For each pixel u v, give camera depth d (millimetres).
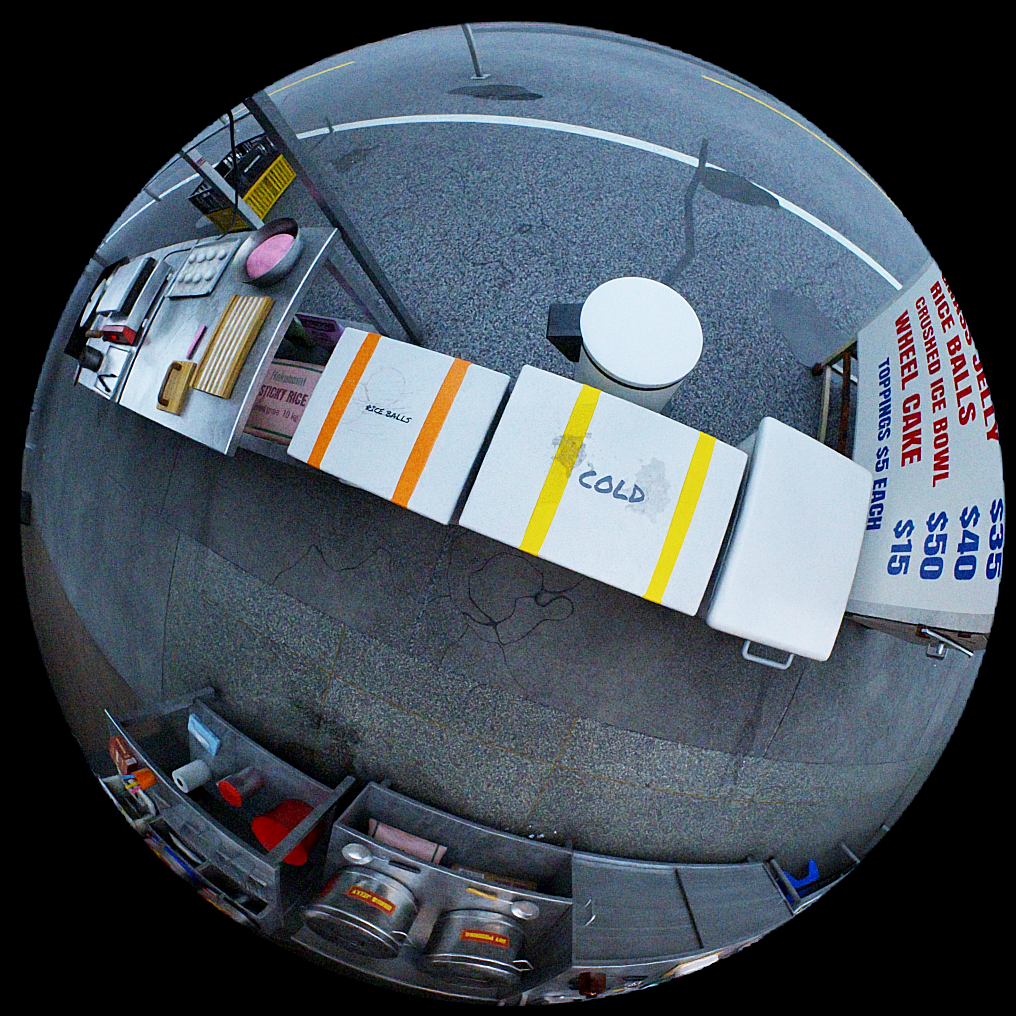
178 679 1656
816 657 846
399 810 1391
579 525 935
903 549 719
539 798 1477
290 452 1028
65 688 1843
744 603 872
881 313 899
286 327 896
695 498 915
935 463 622
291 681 1598
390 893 947
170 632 1677
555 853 1326
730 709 1441
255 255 829
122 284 772
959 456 507
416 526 1598
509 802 1485
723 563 937
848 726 1362
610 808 1448
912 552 677
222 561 1667
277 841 1188
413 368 1016
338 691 1577
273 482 1668
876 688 1360
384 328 1404
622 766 1462
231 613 1646
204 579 1672
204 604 1663
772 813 1362
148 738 1425
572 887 1085
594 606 1522
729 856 1358
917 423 717
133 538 1744
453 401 1000
